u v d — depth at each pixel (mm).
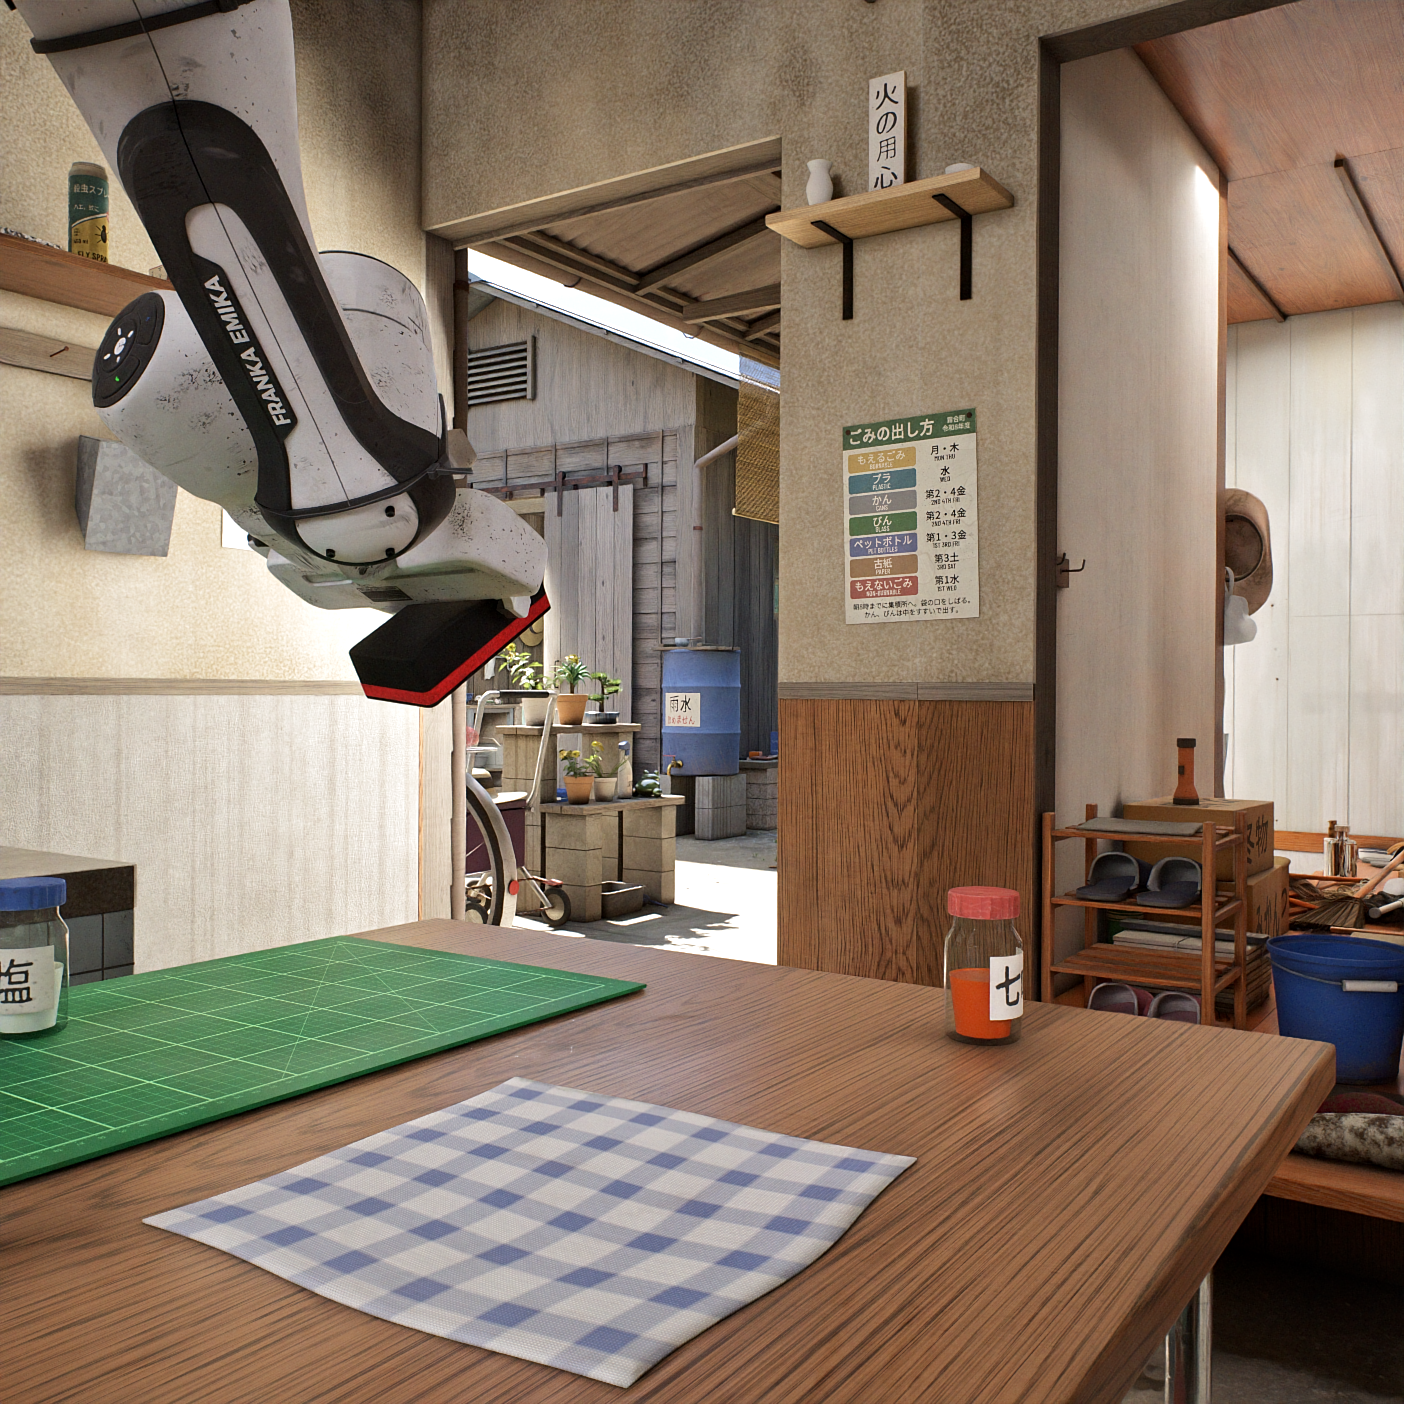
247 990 858
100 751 2512
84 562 2482
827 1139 594
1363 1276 2046
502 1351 400
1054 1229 496
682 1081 680
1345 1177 1759
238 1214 502
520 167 3009
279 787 2854
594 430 9023
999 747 2376
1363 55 3227
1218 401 3948
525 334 9369
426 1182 537
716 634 8787
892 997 869
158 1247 475
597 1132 598
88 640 2490
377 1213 505
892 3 2491
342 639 2994
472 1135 592
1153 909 2255
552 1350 400
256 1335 411
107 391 702
